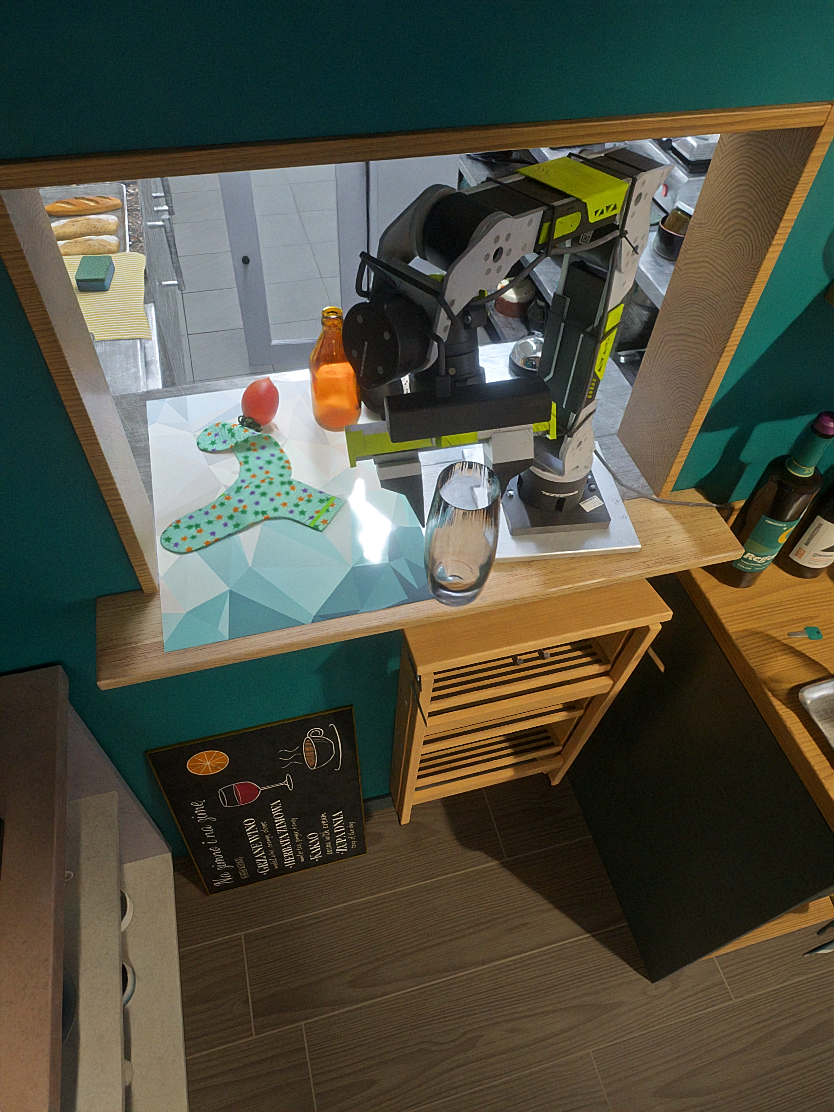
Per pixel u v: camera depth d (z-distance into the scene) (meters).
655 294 1.715
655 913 1.507
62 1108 1.024
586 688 1.255
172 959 1.477
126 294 1.594
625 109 0.630
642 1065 1.496
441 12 0.539
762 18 0.602
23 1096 0.713
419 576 0.973
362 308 0.543
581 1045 1.513
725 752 1.150
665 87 0.625
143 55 0.511
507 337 2.752
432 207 0.555
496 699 1.439
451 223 0.536
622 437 1.147
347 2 0.519
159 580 0.952
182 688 1.154
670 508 1.069
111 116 0.534
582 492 1.016
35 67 0.500
